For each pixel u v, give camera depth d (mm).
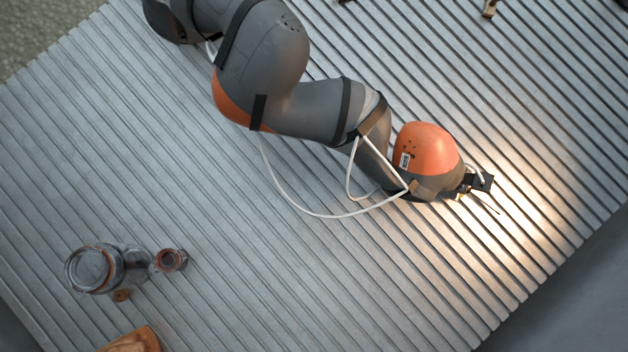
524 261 1164
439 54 1248
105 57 1229
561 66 1237
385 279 1152
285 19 732
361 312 1141
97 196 1167
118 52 1232
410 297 1147
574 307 1165
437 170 917
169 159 1183
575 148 1207
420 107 1214
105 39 1236
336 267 1154
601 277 1188
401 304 1144
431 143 899
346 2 1250
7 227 1152
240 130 1197
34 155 1178
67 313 1132
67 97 1202
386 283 1151
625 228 1314
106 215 1161
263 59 731
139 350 968
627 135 1214
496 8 1257
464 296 1150
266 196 1175
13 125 1187
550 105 1221
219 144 1191
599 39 1249
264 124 838
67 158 1188
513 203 1196
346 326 1135
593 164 1202
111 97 1202
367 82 1224
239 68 749
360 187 1194
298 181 1182
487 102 1225
